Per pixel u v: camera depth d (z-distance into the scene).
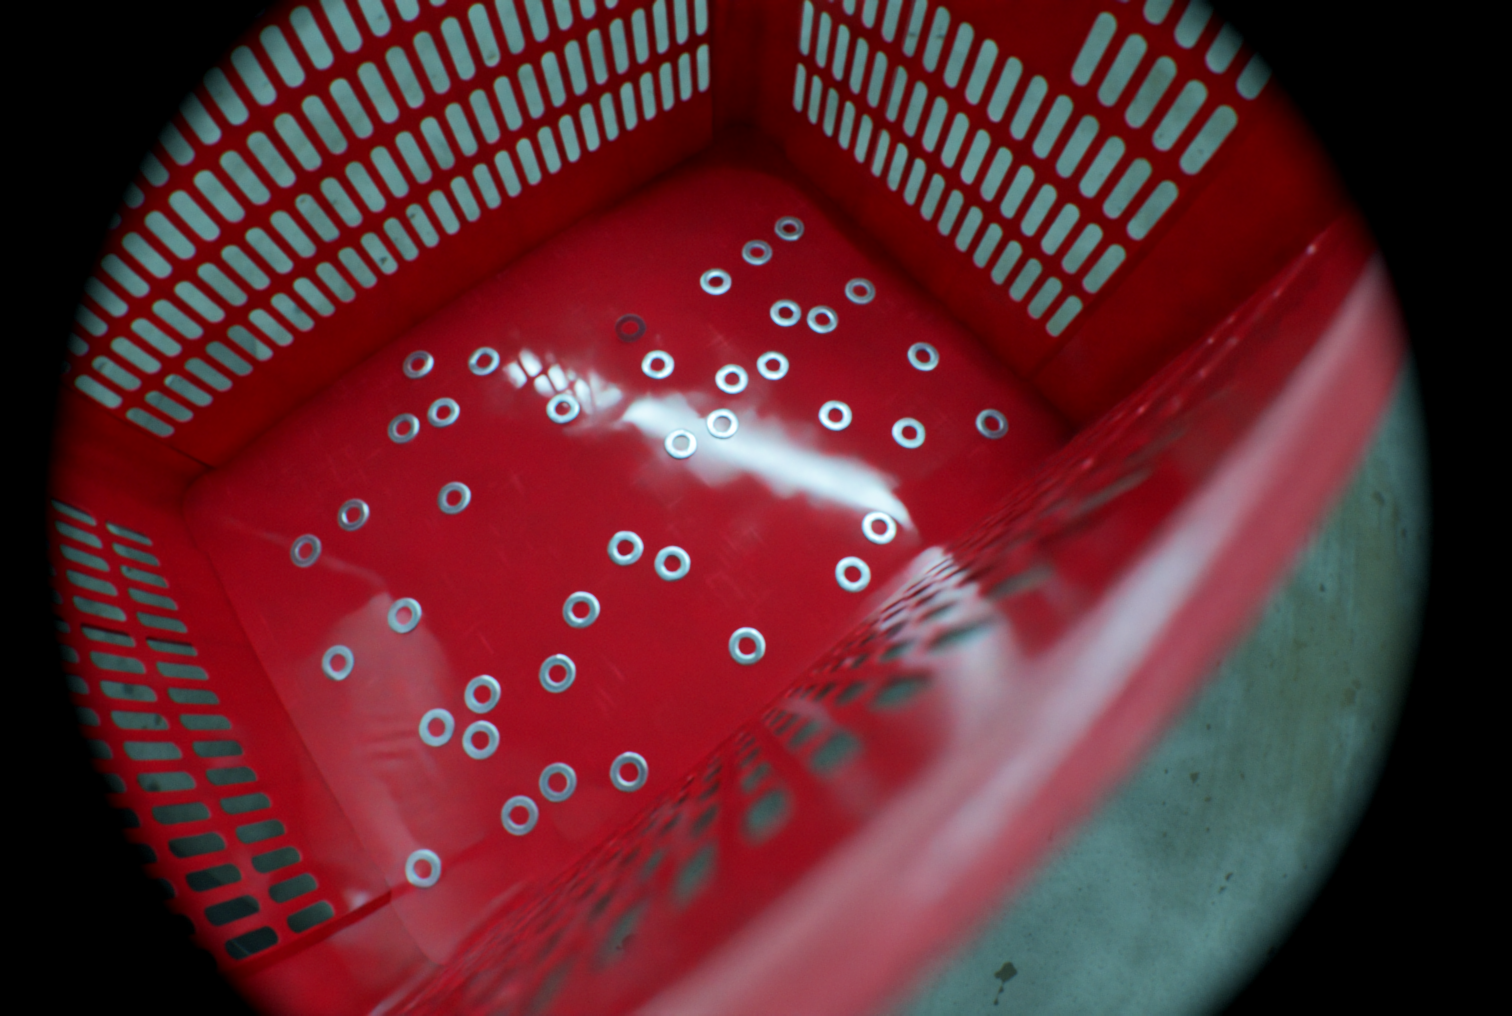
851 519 0.433
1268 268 0.262
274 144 0.293
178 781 0.382
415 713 0.390
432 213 0.404
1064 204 0.337
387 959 0.315
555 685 0.395
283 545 0.421
